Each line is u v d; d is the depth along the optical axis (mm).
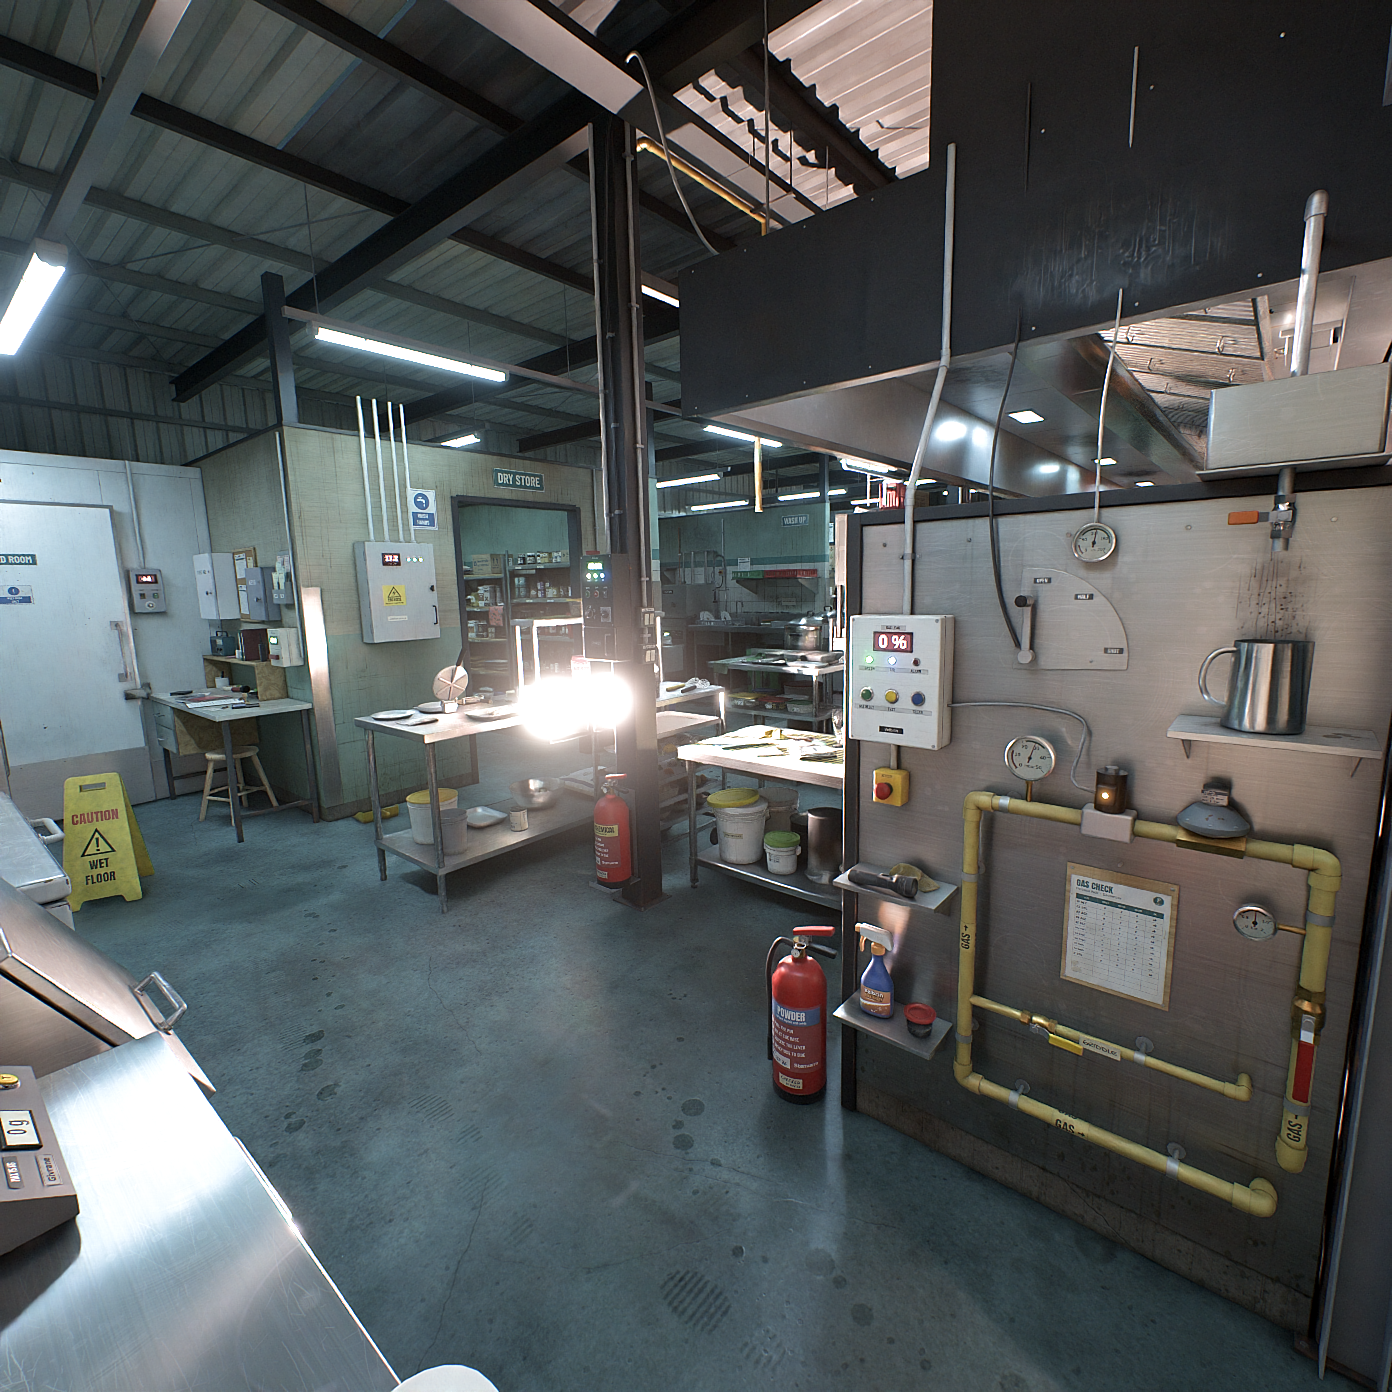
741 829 3233
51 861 1638
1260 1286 1380
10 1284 639
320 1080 2124
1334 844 1214
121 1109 854
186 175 3535
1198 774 1327
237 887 3538
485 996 2541
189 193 3647
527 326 5586
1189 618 1303
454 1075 2132
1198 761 1324
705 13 2443
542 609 7695
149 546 4952
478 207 3386
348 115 3079
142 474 4890
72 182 1782
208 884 3583
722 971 2667
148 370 6486
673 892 3360
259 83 2898
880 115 3165
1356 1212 1251
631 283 2819
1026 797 1479
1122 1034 1476
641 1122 1928
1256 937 1249
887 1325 1388
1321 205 1116
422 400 7397
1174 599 1314
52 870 1582
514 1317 1421
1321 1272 1349
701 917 3102
